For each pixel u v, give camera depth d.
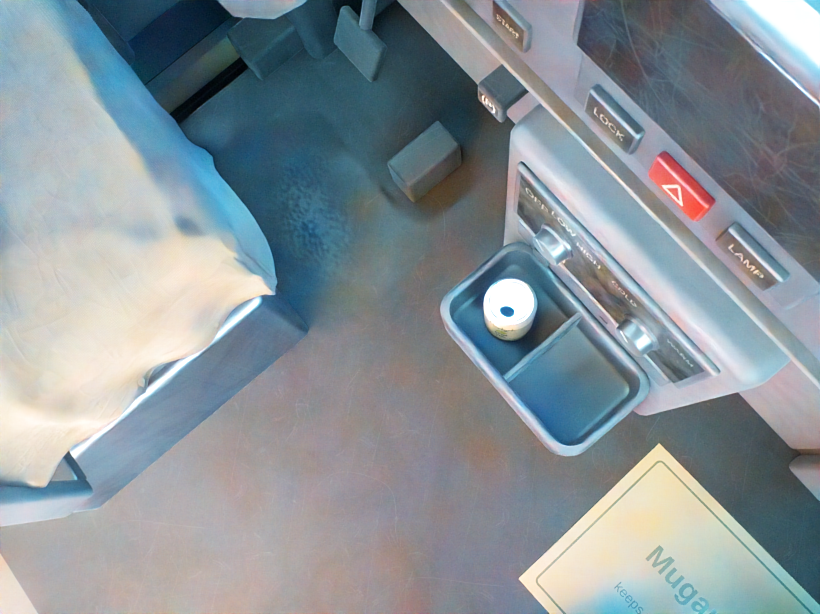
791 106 0.380
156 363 0.780
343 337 1.213
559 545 1.114
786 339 0.640
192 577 1.165
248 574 1.157
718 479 1.110
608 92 0.567
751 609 1.069
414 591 1.126
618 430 1.139
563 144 0.702
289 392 1.206
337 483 1.169
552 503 1.129
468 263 1.215
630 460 1.128
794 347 0.638
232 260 0.702
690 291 0.663
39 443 0.735
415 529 1.143
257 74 1.294
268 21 1.261
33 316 0.678
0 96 0.728
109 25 1.175
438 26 0.975
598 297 0.811
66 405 0.703
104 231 0.684
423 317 1.205
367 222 1.247
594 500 1.123
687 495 1.108
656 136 0.552
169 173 0.692
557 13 0.568
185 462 1.202
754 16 0.365
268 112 1.306
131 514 1.195
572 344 0.981
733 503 1.101
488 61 0.913
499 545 1.125
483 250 1.216
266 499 1.176
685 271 0.667
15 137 0.716
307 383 1.205
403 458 1.166
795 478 1.098
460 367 1.183
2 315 0.675
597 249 0.706
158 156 0.696
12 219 0.698
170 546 1.178
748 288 0.652
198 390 1.066
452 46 0.984
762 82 0.385
